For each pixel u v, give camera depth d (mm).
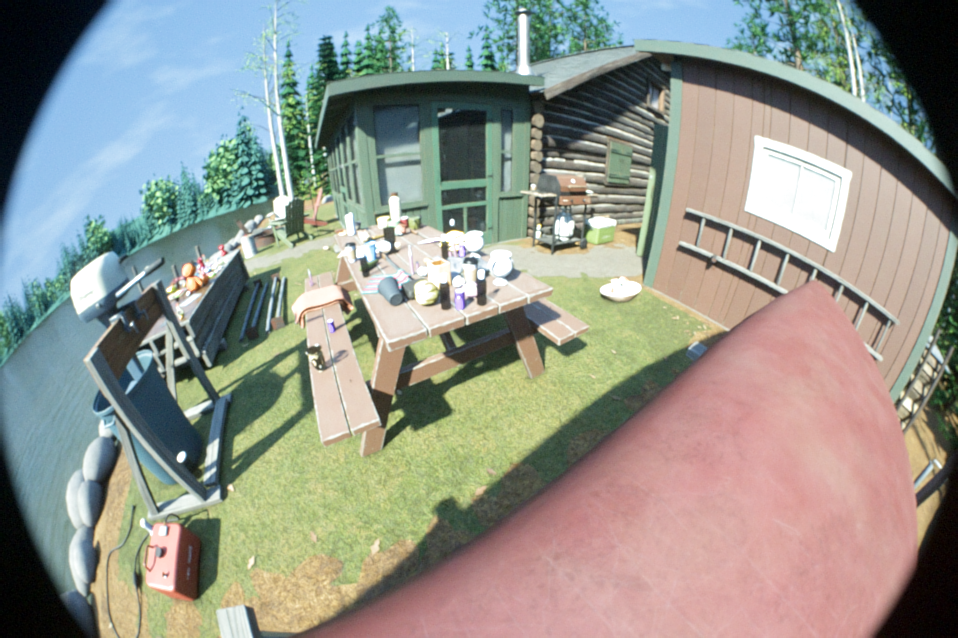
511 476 1241
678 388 416
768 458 202
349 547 917
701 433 277
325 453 1304
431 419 1534
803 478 160
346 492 1135
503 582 192
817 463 164
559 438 1412
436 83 2635
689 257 2436
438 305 1061
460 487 1197
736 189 1745
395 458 1317
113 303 549
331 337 1426
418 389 1728
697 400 345
